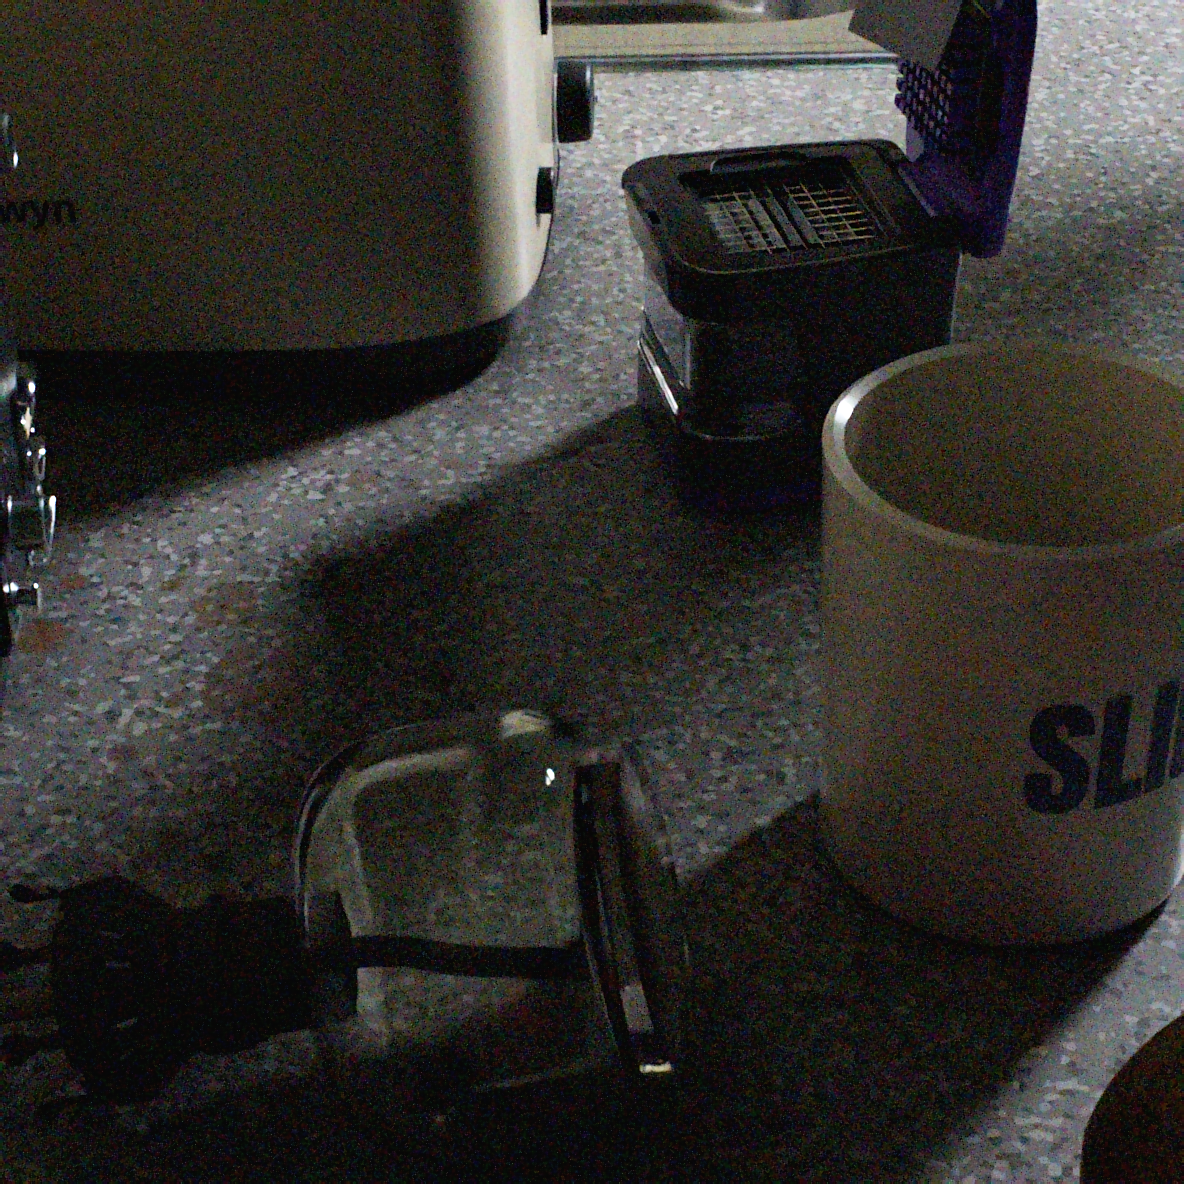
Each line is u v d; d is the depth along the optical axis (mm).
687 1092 478
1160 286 737
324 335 680
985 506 533
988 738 476
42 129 650
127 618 610
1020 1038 488
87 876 533
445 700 581
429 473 662
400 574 623
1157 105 841
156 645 601
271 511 648
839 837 519
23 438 588
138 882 531
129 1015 450
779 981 503
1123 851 495
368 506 649
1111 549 452
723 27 898
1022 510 533
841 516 477
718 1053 487
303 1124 474
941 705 476
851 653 489
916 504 528
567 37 893
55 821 548
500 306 693
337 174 655
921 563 462
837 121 836
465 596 615
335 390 698
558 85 748
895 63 871
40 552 635
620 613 608
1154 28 895
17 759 566
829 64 872
